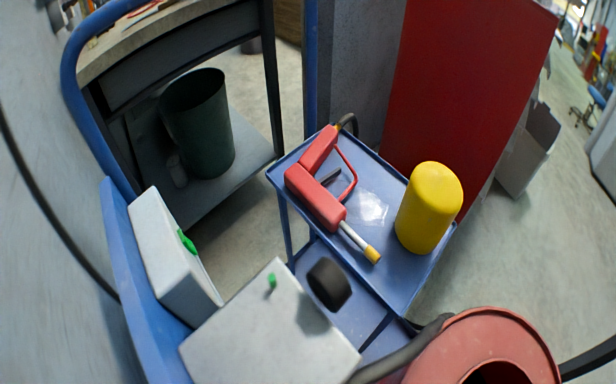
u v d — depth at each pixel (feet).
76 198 1.001
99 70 1.333
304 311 0.700
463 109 2.259
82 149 1.371
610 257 3.253
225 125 3.181
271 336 0.658
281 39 7.741
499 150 2.118
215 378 0.584
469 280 3.319
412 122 2.886
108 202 0.731
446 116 2.468
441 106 2.458
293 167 1.536
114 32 1.590
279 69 6.485
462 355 0.922
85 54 1.408
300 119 5.226
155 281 0.723
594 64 10.511
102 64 1.331
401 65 2.593
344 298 0.646
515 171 3.939
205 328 0.657
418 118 2.786
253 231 3.759
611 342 0.766
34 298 0.381
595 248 3.443
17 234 0.382
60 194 0.808
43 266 0.492
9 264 0.302
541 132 3.110
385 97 3.762
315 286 0.651
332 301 0.626
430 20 2.034
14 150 0.195
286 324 0.678
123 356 0.783
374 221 1.462
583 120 6.160
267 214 3.928
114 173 0.880
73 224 0.860
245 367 0.608
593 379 1.980
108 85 1.602
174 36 1.876
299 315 0.693
